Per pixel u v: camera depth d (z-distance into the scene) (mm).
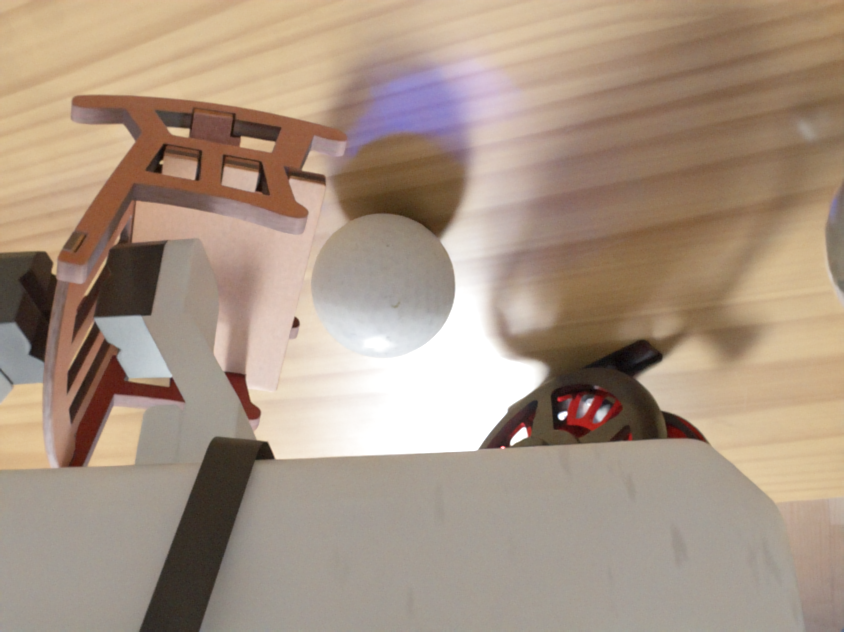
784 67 214
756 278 266
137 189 142
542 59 224
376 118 247
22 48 247
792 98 220
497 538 101
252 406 177
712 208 250
